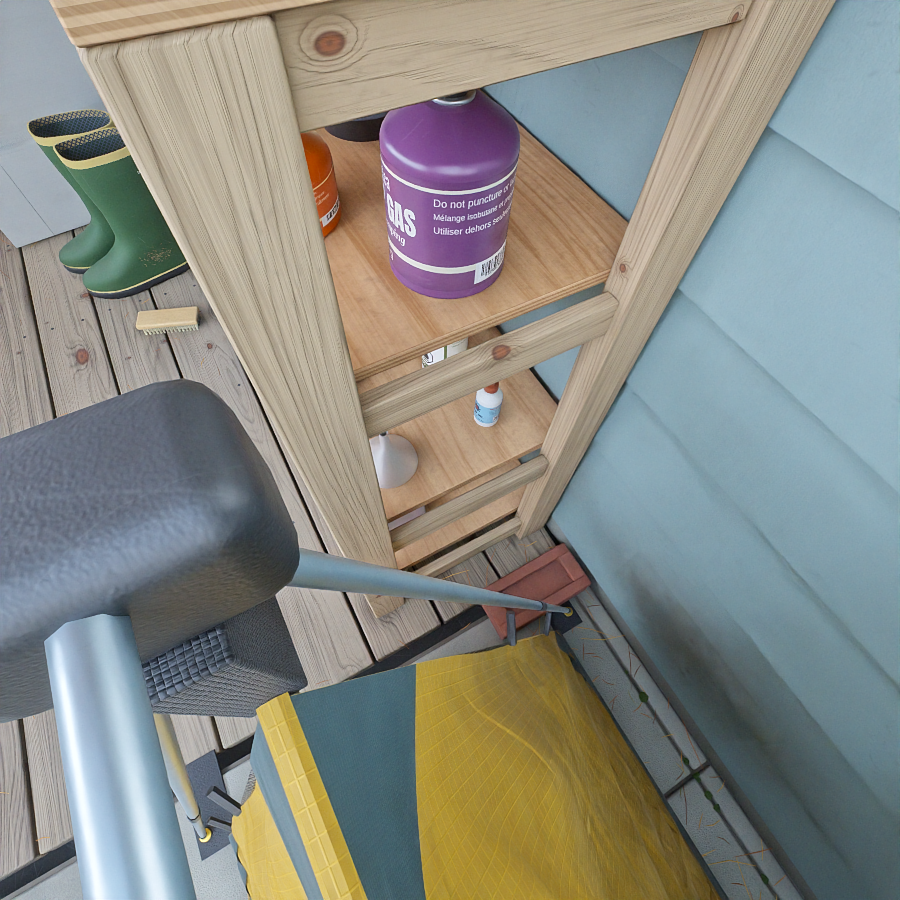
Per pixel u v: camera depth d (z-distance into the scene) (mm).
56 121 1171
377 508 542
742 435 506
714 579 636
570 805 306
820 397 410
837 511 448
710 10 266
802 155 360
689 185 363
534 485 851
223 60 171
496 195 368
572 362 728
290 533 79
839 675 526
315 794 110
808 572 496
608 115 489
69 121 1183
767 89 323
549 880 217
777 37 291
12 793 812
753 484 515
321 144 440
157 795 51
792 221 381
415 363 824
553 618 973
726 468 538
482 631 961
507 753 266
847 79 311
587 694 774
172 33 161
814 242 373
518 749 284
